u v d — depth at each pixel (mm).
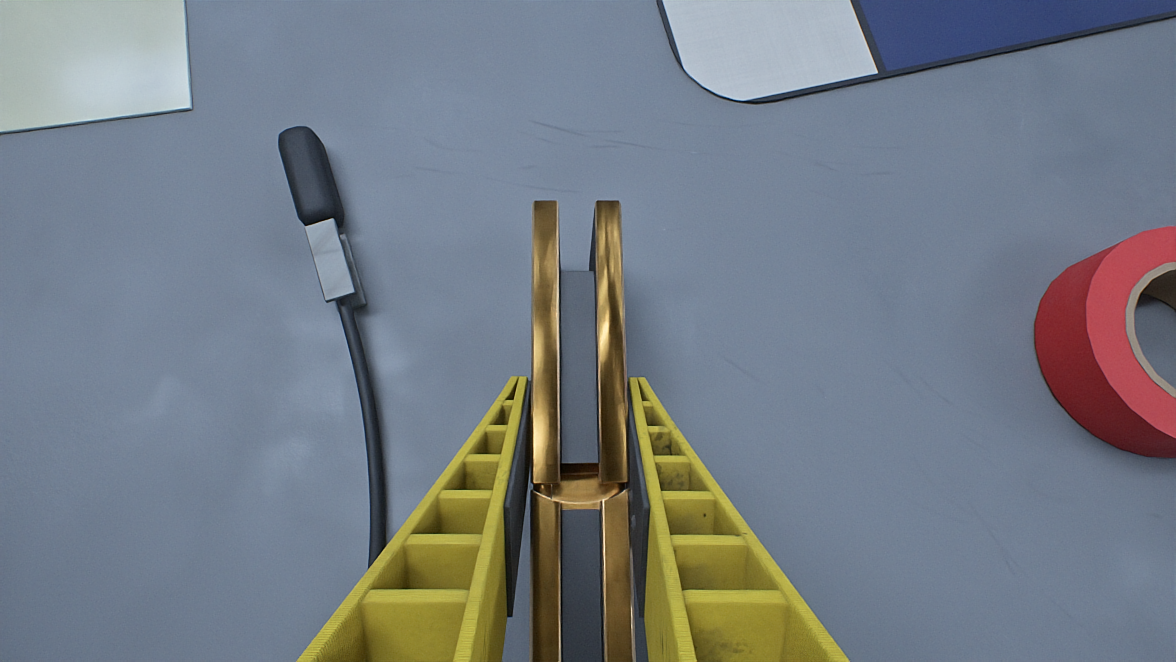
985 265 196
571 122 203
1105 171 205
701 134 203
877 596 172
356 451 176
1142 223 201
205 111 199
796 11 214
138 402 177
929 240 197
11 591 165
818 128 205
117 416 176
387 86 204
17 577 166
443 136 200
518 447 128
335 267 176
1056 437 184
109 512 170
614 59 209
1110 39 217
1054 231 199
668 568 93
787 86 207
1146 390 168
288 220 192
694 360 186
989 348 190
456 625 88
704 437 180
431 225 193
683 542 99
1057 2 218
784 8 214
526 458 143
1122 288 174
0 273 185
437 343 184
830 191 200
